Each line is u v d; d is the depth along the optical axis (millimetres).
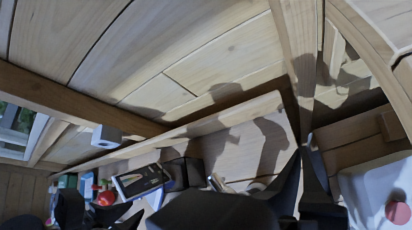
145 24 227
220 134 408
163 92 401
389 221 194
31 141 537
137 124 478
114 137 385
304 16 161
